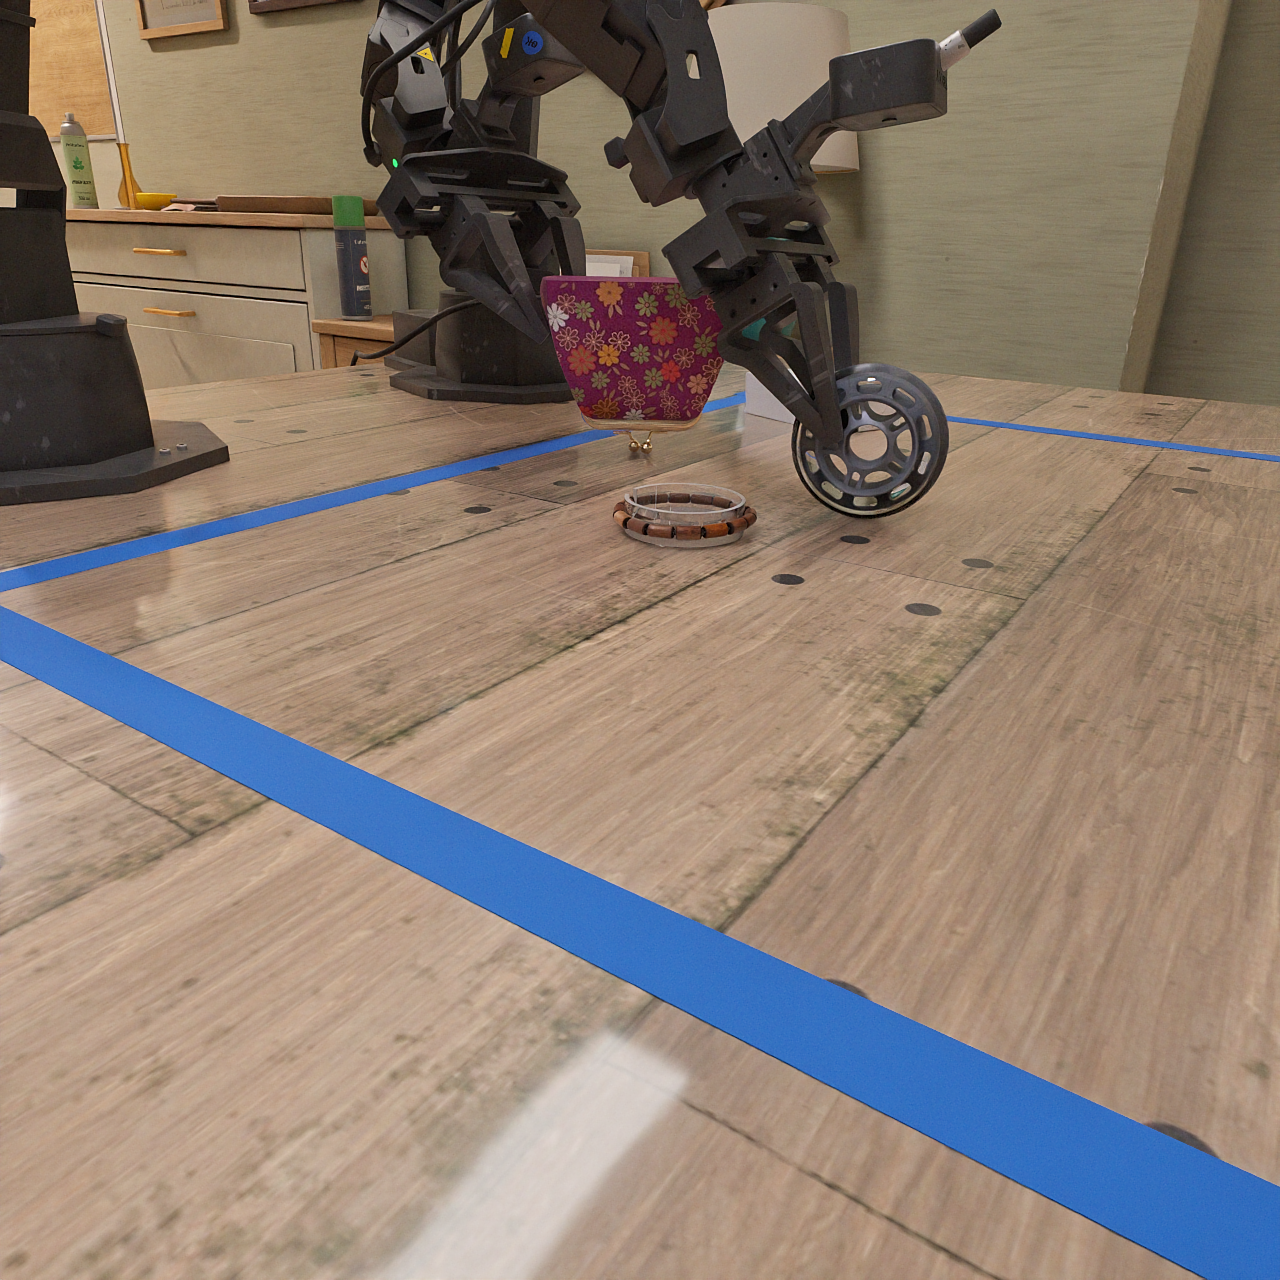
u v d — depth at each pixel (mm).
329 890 220
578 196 1704
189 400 804
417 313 991
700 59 466
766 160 469
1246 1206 153
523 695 315
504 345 847
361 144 1939
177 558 432
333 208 1651
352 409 785
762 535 487
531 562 439
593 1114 167
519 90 599
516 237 665
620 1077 174
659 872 230
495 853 234
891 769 277
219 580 407
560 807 254
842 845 242
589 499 543
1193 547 487
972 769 278
